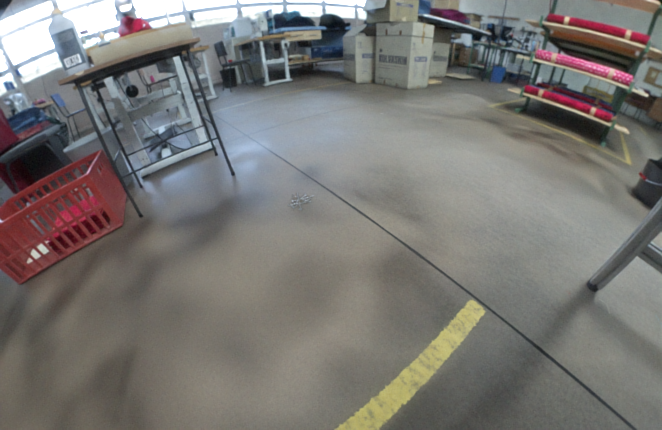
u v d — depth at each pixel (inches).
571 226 28.83
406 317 21.11
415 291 23.09
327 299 22.98
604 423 11.32
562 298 20.56
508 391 15.19
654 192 30.12
